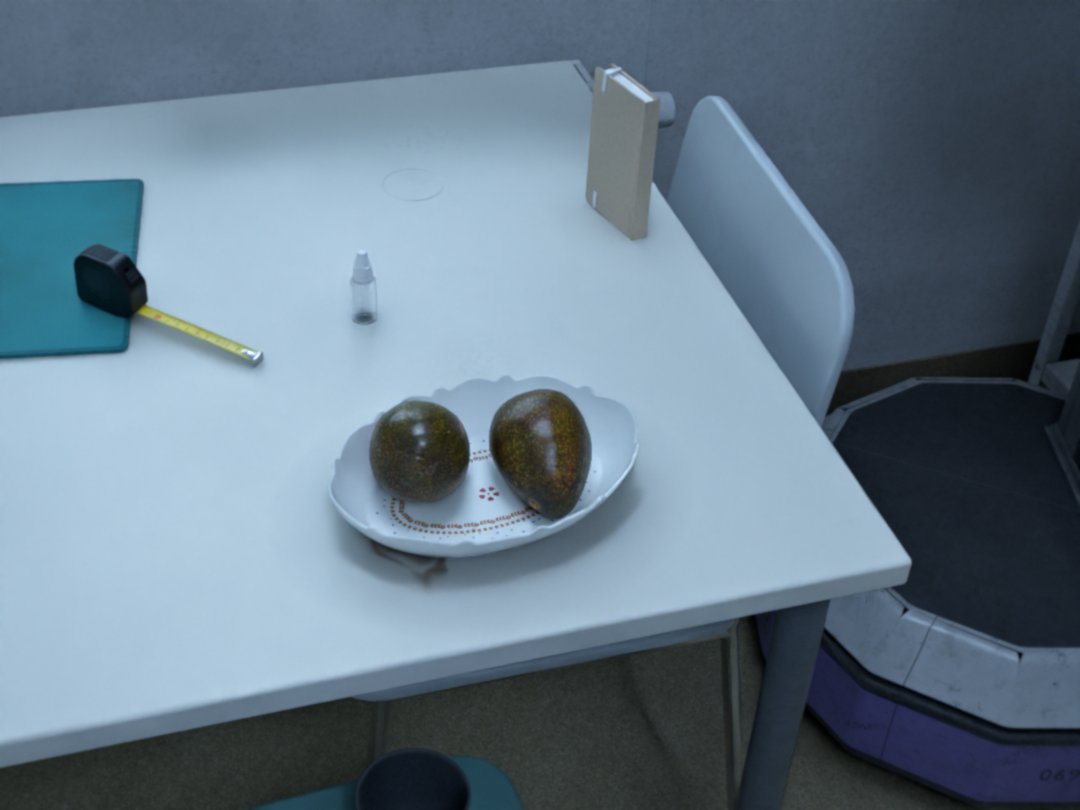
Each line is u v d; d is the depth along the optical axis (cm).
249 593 103.9
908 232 217.7
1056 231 226.3
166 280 131.8
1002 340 237.8
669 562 107.9
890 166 209.0
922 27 196.1
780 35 190.5
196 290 130.8
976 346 236.9
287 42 171.7
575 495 107.7
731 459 116.8
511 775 183.2
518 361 125.1
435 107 157.7
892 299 225.1
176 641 100.3
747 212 139.1
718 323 130.5
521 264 136.1
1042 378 233.2
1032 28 201.4
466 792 118.7
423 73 179.1
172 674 98.1
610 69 136.0
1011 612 173.0
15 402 118.3
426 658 100.2
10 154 146.8
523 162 149.9
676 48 187.2
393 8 172.9
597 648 139.7
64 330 125.0
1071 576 177.9
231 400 119.6
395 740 186.5
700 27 186.3
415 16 174.3
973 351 236.9
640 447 117.4
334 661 99.5
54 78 166.3
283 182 145.0
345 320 128.4
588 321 129.9
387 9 172.7
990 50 201.6
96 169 145.4
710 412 121.1
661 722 190.5
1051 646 169.2
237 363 123.3
